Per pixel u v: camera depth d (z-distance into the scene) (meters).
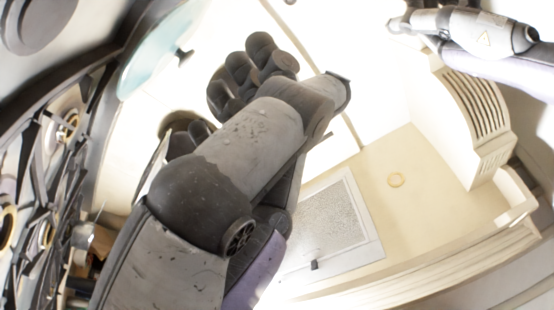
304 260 0.806
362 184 0.775
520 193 0.335
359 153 0.836
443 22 0.105
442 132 0.494
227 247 0.055
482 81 0.289
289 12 0.326
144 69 0.157
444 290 1.155
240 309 0.077
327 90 0.080
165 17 0.111
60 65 0.109
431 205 0.579
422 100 0.501
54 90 0.110
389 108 0.664
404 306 1.301
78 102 0.225
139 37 0.254
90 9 0.084
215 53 0.394
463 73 0.311
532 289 0.727
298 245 0.852
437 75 0.347
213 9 0.290
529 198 0.311
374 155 0.785
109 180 0.649
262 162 0.061
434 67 0.340
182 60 0.210
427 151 0.641
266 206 0.097
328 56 0.472
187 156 0.054
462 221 0.497
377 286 0.641
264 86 0.070
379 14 0.353
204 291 0.055
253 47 0.104
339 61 0.489
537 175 0.381
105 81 0.244
